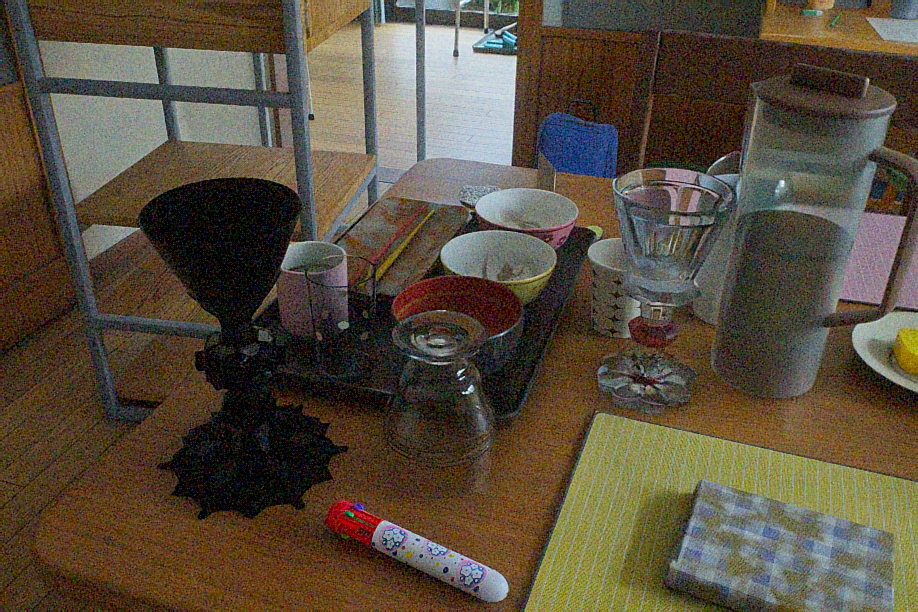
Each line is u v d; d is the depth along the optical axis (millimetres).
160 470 656
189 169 1827
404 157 3279
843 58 1217
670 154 2660
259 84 2471
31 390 1924
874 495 641
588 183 1189
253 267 548
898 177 2029
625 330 830
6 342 2049
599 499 632
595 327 846
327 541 595
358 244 951
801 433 710
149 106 2484
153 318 1714
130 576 565
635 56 2553
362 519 589
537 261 874
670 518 616
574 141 2445
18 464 1706
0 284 2015
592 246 833
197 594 553
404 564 578
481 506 628
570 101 2678
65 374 1981
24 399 1894
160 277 1864
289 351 794
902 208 1240
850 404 747
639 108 1356
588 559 581
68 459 1722
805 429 715
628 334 834
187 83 2640
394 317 717
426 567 560
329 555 584
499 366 719
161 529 602
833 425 720
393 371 768
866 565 557
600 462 669
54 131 1532
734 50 1275
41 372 1986
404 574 571
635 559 582
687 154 2644
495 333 780
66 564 573
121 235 2460
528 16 2582
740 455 679
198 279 547
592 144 2426
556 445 691
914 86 1191
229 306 570
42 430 1801
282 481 629
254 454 639
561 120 2457
